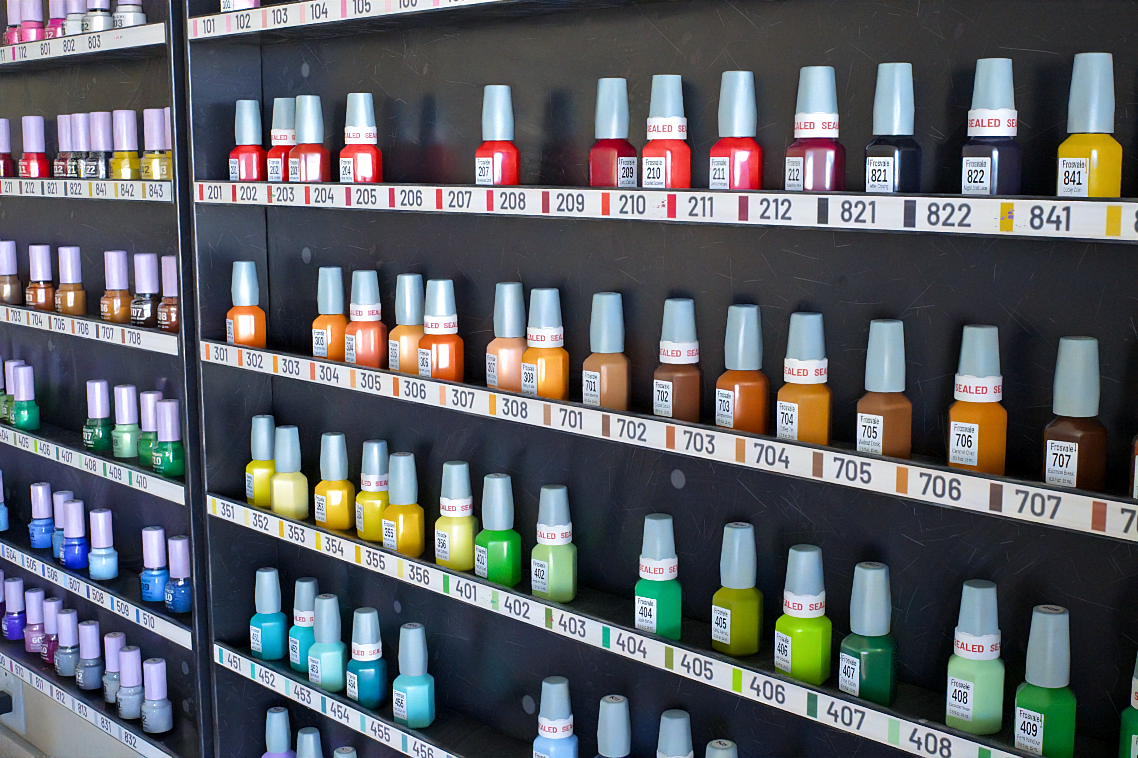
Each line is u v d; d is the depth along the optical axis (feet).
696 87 2.926
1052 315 2.415
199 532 4.198
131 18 4.346
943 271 2.557
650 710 3.211
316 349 3.764
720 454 2.677
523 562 3.473
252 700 4.272
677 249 3.009
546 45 3.229
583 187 2.867
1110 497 2.132
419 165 3.603
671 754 3.021
